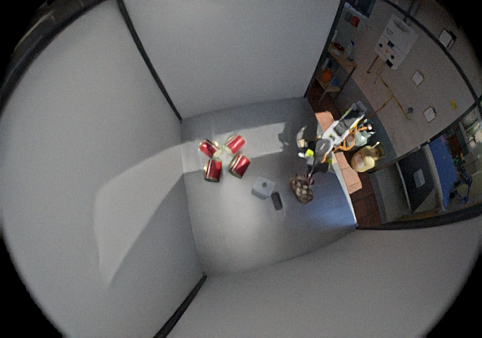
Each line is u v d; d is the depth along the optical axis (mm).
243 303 382
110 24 242
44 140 103
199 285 552
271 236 780
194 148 971
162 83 719
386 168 1844
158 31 445
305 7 453
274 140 989
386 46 843
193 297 445
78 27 117
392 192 1697
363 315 142
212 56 662
